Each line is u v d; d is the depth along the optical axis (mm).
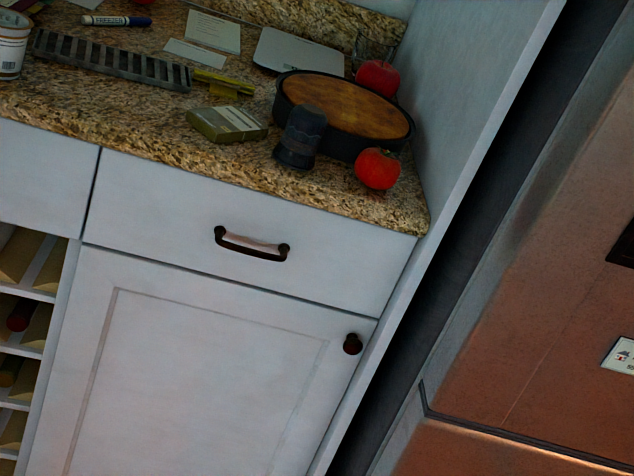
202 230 1084
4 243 1199
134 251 1102
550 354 960
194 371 1230
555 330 940
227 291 1140
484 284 943
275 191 1035
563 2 896
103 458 1327
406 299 1117
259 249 1102
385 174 1058
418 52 1408
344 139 1111
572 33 910
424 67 1337
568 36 918
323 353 1208
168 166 1031
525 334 943
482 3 1128
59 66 1086
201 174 1027
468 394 995
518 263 889
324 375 1228
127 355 1211
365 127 1135
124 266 1115
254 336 1194
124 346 1201
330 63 1446
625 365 962
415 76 1379
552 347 955
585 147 814
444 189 1053
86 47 1142
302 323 1173
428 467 1064
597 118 800
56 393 1240
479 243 993
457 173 1021
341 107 1168
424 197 1123
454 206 1035
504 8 1031
